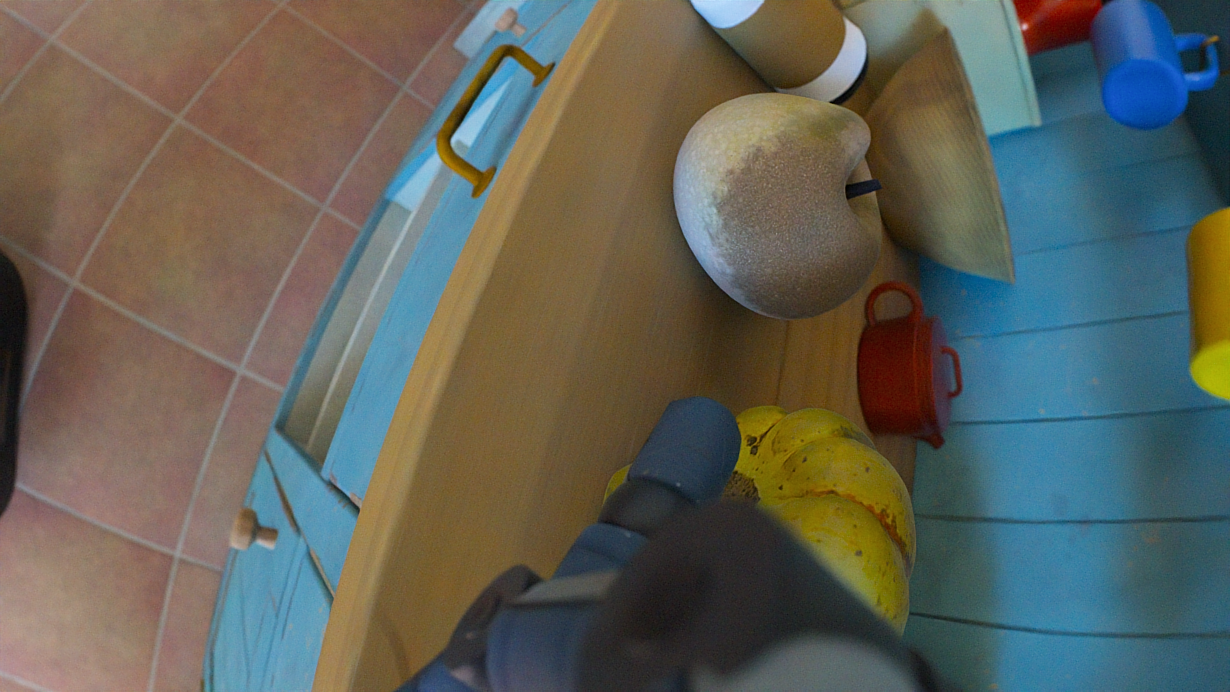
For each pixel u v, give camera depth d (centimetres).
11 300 37.3
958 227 32.9
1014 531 32.6
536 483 13.6
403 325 25.1
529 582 5.0
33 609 37.4
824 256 15.0
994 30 35.3
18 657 32.6
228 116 70.4
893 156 35.4
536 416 13.8
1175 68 18.4
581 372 15.1
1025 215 42.4
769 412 13.9
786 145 13.8
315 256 83.2
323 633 16.4
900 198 36.5
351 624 9.9
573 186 15.6
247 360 72.9
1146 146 32.6
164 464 60.2
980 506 35.8
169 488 60.2
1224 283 14.3
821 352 27.7
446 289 14.8
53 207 47.1
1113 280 33.0
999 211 28.9
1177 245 28.3
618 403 16.1
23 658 33.2
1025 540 31.6
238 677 30.2
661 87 19.5
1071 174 39.2
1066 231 38.2
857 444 11.0
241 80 71.7
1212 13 16.7
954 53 28.4
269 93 76.0
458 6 107.7
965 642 31.2
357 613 9.8
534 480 13.6
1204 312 15.6
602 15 18.6
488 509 12.5
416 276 28.0
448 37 105.6
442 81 104.3
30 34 38.4
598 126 16.7
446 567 11.4
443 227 28.7
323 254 84.3
